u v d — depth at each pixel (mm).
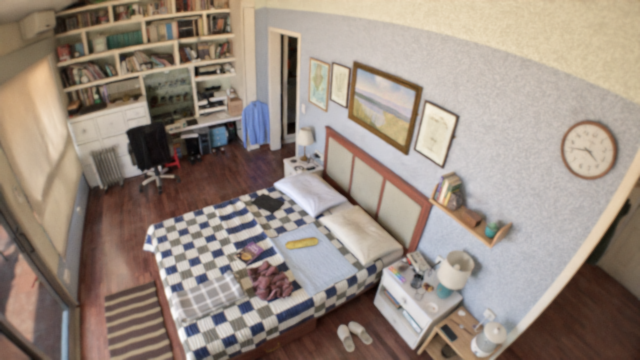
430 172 2225
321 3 2825
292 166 3698
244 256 2451
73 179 3228
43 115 2515
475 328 1994
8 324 1248
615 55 914
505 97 1522
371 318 2639
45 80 2641
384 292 2582
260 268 2294
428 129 2115
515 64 1402
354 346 2398
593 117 1100
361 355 2327
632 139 946
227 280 2202
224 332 1882
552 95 1266
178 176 4254
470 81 1700
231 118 4732
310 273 2366
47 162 2469
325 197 3029
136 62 3871
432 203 2243
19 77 1963
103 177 3886
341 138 3111
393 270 2377
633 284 2599
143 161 3647
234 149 5208
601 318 2409
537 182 1471
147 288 2719
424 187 2323
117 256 3021
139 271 2890
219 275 2290
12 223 1670
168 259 2377
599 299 2629
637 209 2499
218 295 2091
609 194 1101
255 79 4545
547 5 1121
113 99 3890
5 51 1719
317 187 3173
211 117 4754
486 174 1782
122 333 2266
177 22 3942
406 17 1977
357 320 2620
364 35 2432
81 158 3725
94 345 2114
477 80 1655
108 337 2201
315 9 2949
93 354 2042
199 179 4391
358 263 2475
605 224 1135
